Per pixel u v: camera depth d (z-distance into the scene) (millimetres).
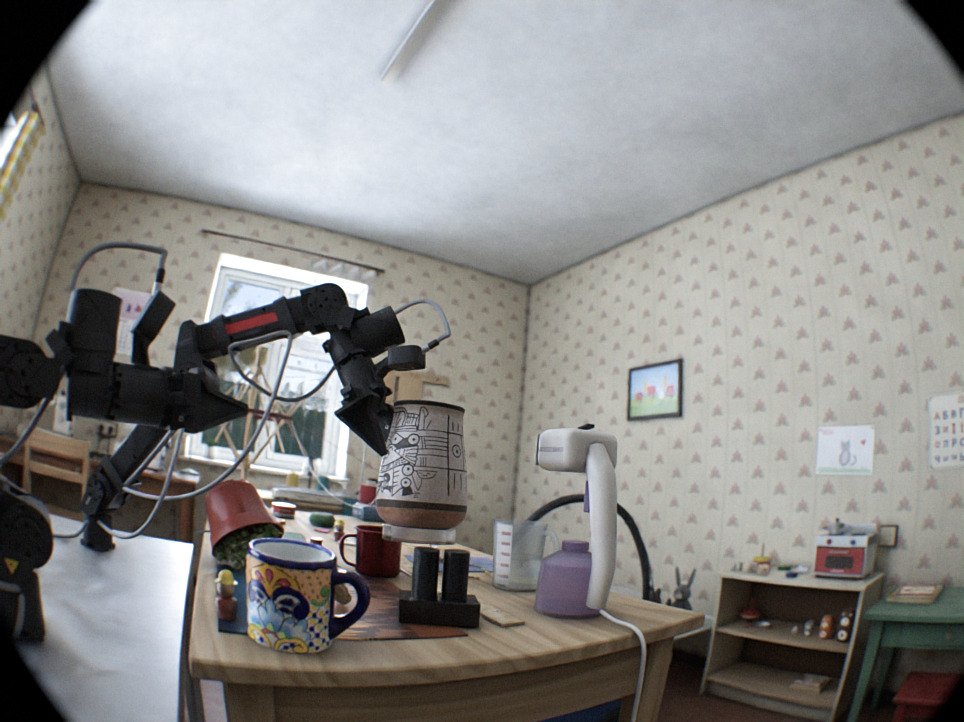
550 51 1671
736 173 2288
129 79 1570
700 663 2131
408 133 2286
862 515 1629
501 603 698
